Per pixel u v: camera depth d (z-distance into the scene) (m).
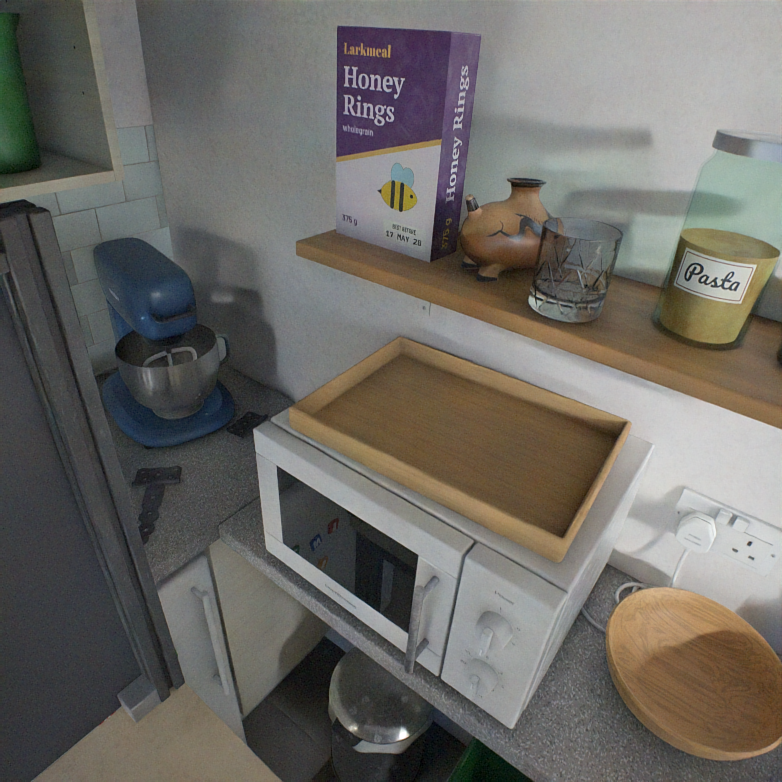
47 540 0.566
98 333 1.311
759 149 0.463
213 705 1.190
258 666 1.367
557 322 0.597
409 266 0.715
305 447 0.743
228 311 1.346
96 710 0.719
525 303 0.635
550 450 0.753
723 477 0.758
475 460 0.727
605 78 0.647
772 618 0.796
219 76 1.038
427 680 0.752
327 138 0.941
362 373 0.878
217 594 1.125
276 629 1.370
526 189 0.649
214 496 1.025
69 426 0.497
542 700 0.736
